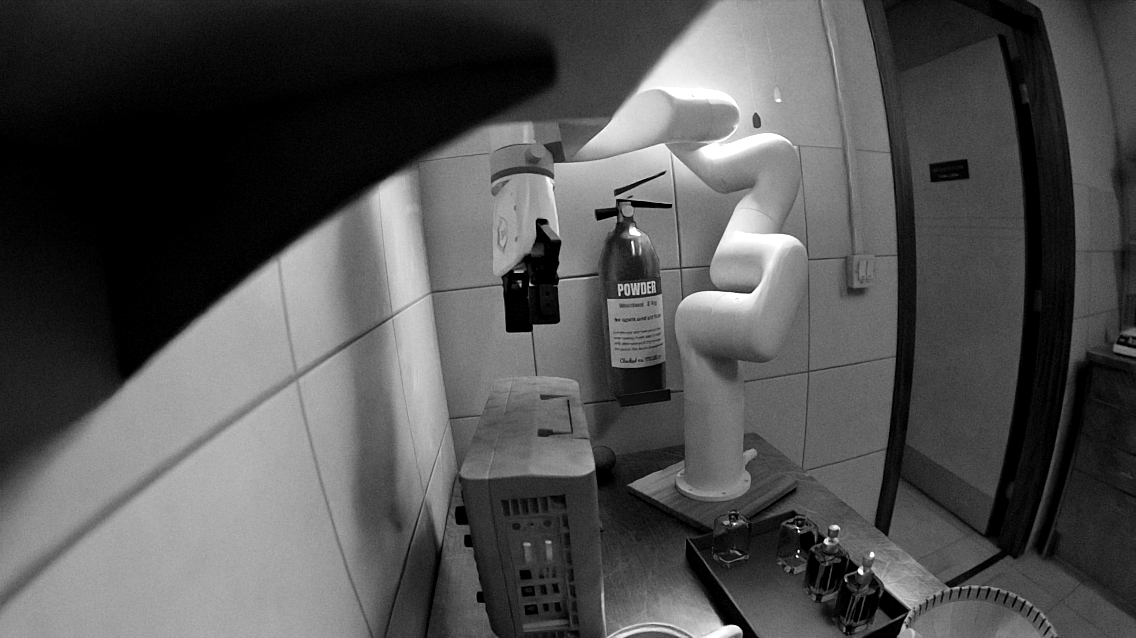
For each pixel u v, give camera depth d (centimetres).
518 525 41.4
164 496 15.1
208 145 12.7
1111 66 94.3
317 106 12.9
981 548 146.6
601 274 86.5
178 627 13.5
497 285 93.0
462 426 97.2
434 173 88.1
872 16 88.7
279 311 28.7
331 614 28.3
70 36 5.1
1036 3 91.5
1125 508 85.9
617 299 84.5
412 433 63.1
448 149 87.5
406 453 58.3
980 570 134.6
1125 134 99.2
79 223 11.4
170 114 11.0
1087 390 109.7
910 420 213.2
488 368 95.6
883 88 92.4
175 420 16.8
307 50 9.9
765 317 61.8
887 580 47.4
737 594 51.6
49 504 8.9
